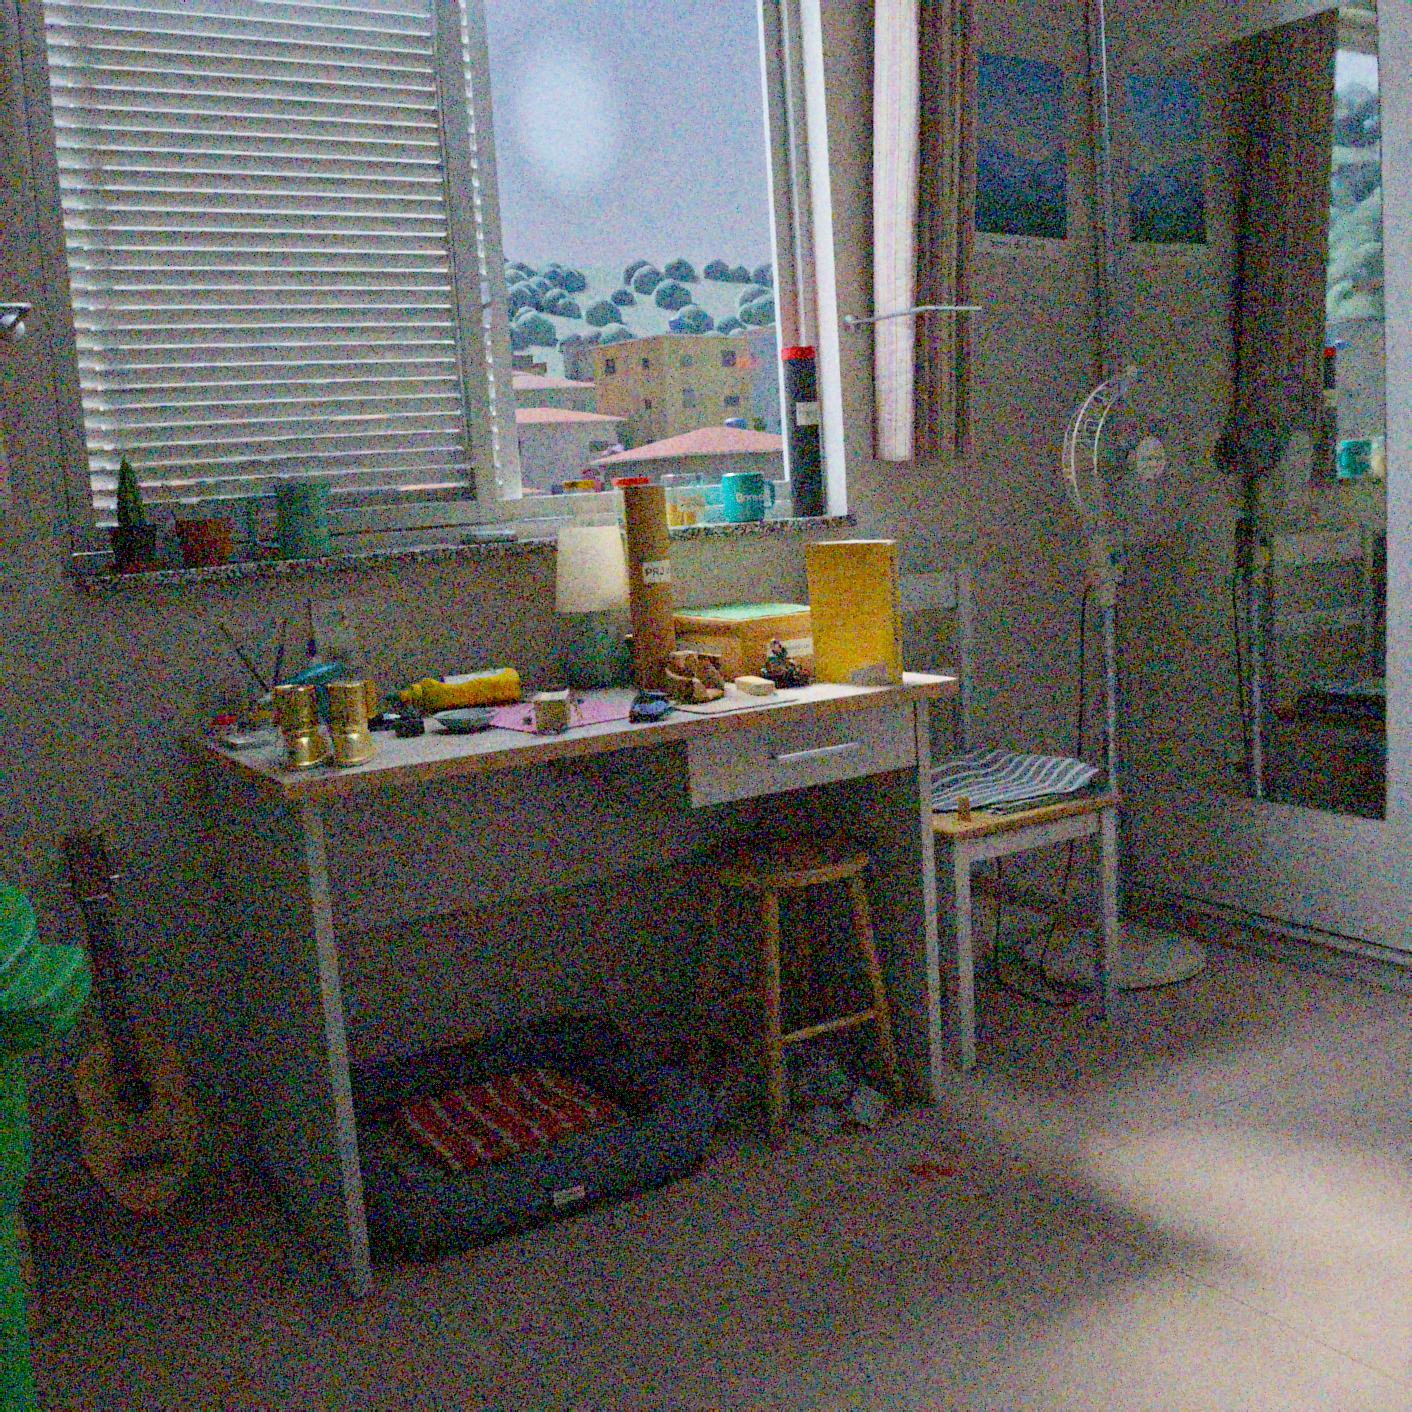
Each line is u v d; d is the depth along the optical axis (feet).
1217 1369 5.702
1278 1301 6.137
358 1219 6.584
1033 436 10.739
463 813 8.449
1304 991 9.709
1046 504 10.862
